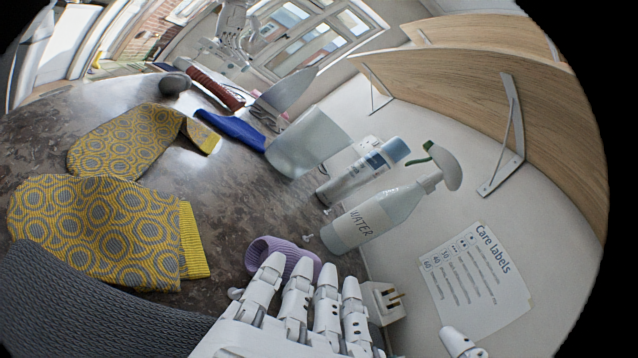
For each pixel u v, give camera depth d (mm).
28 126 66
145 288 94
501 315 121
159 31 1804
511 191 205
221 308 130
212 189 219
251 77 1242
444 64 230
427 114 480
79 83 1004
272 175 357
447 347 56
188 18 2027
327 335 72
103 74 1343
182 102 305
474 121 298
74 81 951
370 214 275
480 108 241
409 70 373
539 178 153
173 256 112
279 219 275
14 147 52
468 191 287
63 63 655
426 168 400
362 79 1057
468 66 174
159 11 1285
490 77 146
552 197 119
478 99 225
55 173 87
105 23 636
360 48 1058
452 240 269
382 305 200
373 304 203
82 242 82
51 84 691
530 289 102
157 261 100
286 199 331
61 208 80
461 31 250
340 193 420
